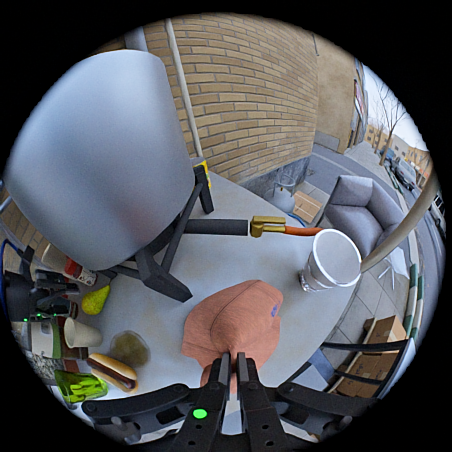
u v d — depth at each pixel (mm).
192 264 263
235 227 207
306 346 138
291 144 1051
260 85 458
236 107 545
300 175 1619
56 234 60
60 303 149
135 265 281
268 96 548
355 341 492
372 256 114
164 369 143
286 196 950
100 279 268
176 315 205
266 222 189
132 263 286
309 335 148
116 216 92
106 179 70
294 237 264
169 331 188
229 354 76
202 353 121
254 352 123
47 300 65
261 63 300
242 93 479
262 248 261
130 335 181
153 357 157
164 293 157
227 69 315
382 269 735
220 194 390
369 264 121
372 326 418
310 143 1234
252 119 659
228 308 123
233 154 799
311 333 149
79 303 223
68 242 72
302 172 1601
